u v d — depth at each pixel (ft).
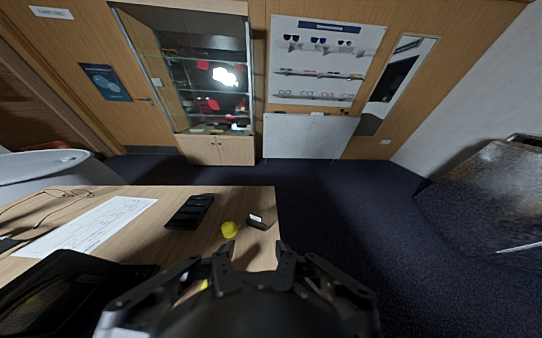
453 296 2.366
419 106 5.947
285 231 3.372
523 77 4.000
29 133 4.435
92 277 0.651
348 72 4.842
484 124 4.690
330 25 3.985
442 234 3.526
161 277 0.266
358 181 5.742
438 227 3.543
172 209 1.309
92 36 4.103
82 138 5.736
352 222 3.735
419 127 6.645
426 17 4.029
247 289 0.244
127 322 0.191
